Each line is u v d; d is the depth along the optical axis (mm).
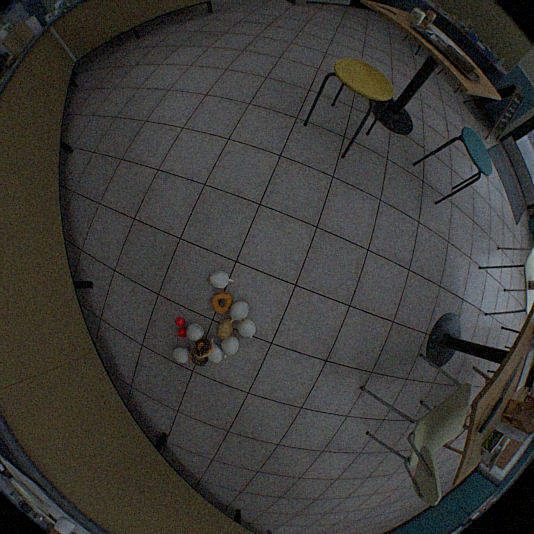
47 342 519
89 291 1023
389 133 1119
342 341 988
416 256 1031
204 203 1069
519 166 1003
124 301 1017
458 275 1013
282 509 819
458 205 1066
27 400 291
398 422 911
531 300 537
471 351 689
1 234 424
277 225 1054
